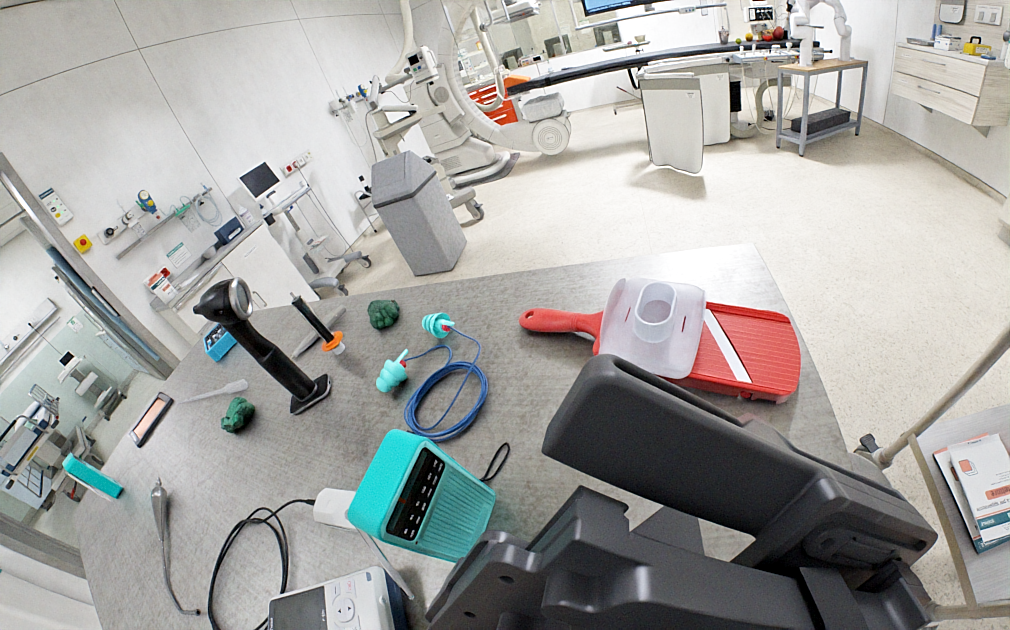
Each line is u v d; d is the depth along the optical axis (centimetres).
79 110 88.1
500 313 39.8
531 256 214.9
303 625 14.6
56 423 130.2
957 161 140.3
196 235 172.3
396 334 42.7
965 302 86.1
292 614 15.2
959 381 37.8
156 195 142.8
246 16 188.6
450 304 44.2
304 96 264.1
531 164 357.3
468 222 285.5
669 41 400.1
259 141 221.2
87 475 26.2
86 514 27.9
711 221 188.4
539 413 28.1
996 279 83.3
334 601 16.0
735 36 370.6
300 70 255.6
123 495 30.5
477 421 29.2
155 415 45.6
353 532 22.9
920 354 84.0
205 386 48.6
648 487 5.3
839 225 150.3
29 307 178.6
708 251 37.2
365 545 21.8
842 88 262.7
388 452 15.8
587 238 212.2
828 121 211.4
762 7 245.0
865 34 197.1
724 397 23.8
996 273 85.0
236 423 35.0
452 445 27.8
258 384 43.5
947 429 47.3
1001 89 81.9
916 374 80.2
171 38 133.8
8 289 153.5
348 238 324.8
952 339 80.2
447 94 306.3
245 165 210.1
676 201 216.5
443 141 341.2
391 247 298.8
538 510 21.6
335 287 245.3
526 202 281.5
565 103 495.5
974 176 127.2
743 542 15.7
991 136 105.3
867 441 67.9
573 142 380.2
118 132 113.5
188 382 52.3
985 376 64.2
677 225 195.2
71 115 84.3
